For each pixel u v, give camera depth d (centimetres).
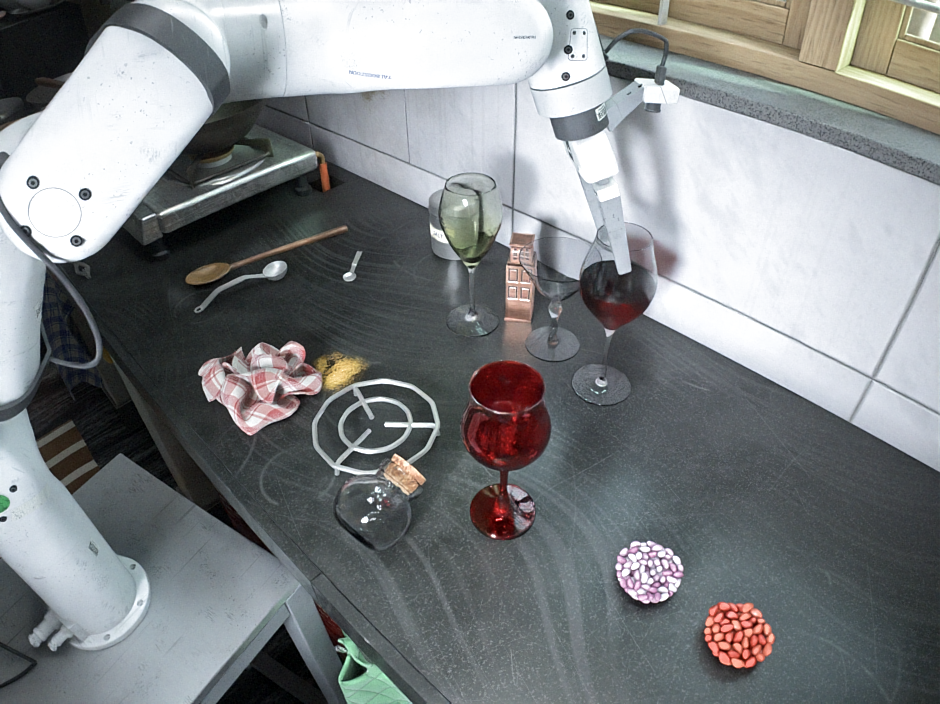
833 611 58.9
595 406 81.4
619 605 60.8
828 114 64.4
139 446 183.1
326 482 72.8
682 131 75.6
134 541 76.8
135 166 37.3
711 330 87.7
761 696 53.1
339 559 65.2
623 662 56.4
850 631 57.1
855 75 67.0
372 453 73.8
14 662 63.4
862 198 63.6
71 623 63.4
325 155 137.7
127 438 185.4
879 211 62.8
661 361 87.6
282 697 129.0
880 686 52.5
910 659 54.2
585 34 53.2
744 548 65.1
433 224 104.5
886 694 51.9
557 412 80.7
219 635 67.7
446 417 80.3
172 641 66.9
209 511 155.1
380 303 98.4
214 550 76.1
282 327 94.4
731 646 55.7
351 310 97.2
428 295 99.8
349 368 87.2
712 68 75.5
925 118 62.6
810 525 66.8
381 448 73.8
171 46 34.3
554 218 98.7
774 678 54.3
